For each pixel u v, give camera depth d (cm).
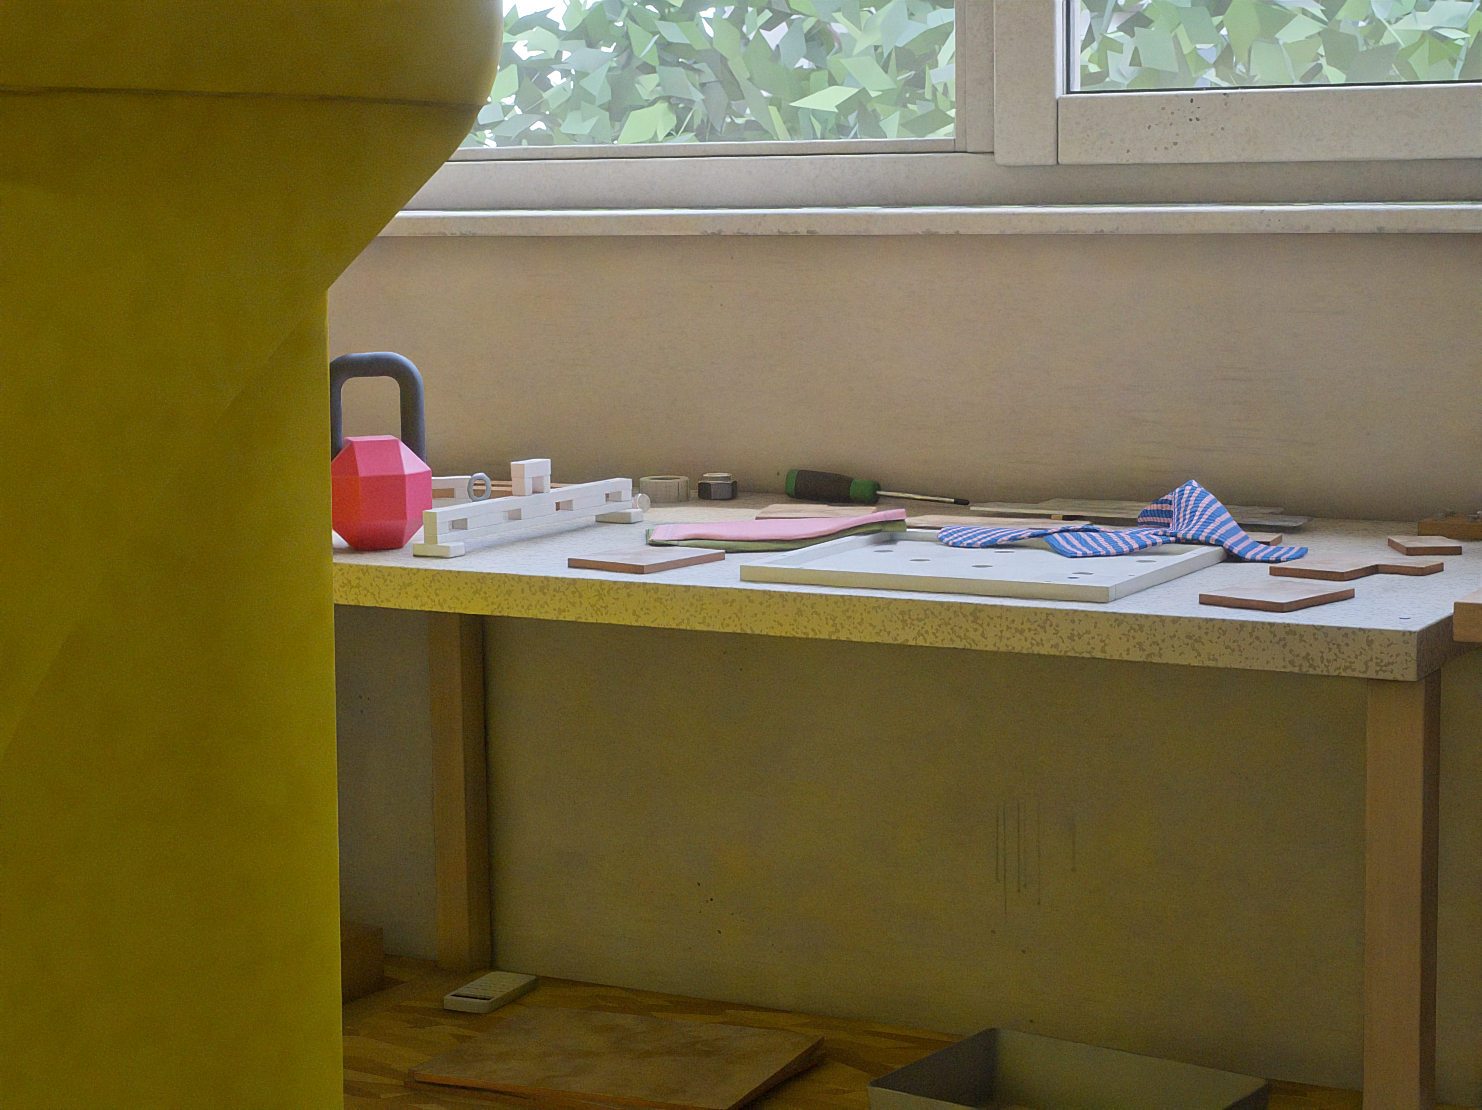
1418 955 219.9
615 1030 300.4
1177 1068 271.0
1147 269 287.6
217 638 178.4
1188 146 290.6
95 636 171.9
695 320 313.0
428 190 337.9
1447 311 273.7
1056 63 296.6
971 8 302.5
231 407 177.8
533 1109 282.6
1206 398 286.2
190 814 177.9
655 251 314.4
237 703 179.9
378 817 341.6
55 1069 172.2
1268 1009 290.7
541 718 328.8
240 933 181.4
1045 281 293.0
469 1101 285.4
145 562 174.1
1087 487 293.4
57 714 170.4
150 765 175.5
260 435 179.6
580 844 328.3
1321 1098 281.9
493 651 330.9
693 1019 311.4
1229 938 291.8
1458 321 273.3
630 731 323.3
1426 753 218.4
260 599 180.5
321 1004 186.5
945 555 255.8
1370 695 219.3
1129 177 296.3
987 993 305.7
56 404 166.7
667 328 314.8
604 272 317.8
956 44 304.6
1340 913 285.9
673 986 324.6
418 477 268.1
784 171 315.3
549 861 330.6
